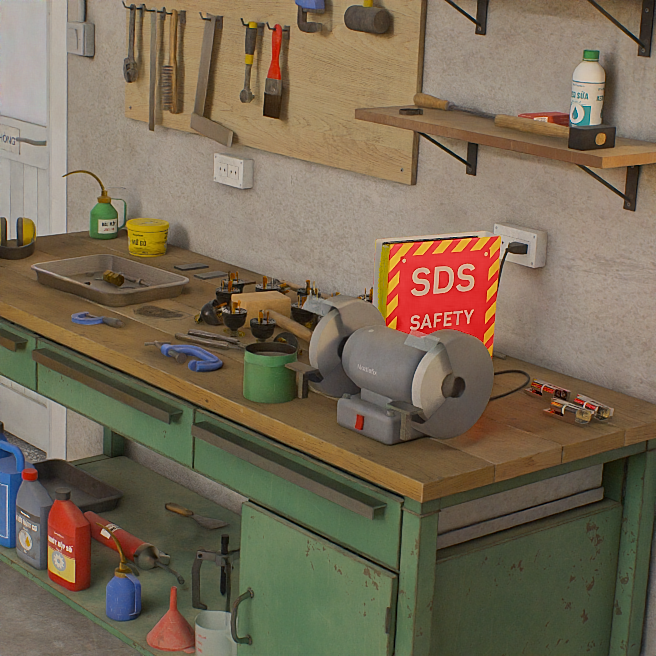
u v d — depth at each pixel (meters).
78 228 4.803
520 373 3.386
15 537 4.031
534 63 3.348
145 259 4.248
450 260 3.155
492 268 3.212
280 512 3.103
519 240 3.400
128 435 3.472
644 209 3.181
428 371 2.806
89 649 3.948
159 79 4.347
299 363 3.026
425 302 3.151
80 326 3.586
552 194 3.359
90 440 4.916
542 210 3.386
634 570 3.238
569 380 3.353
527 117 3.195
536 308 3.437
